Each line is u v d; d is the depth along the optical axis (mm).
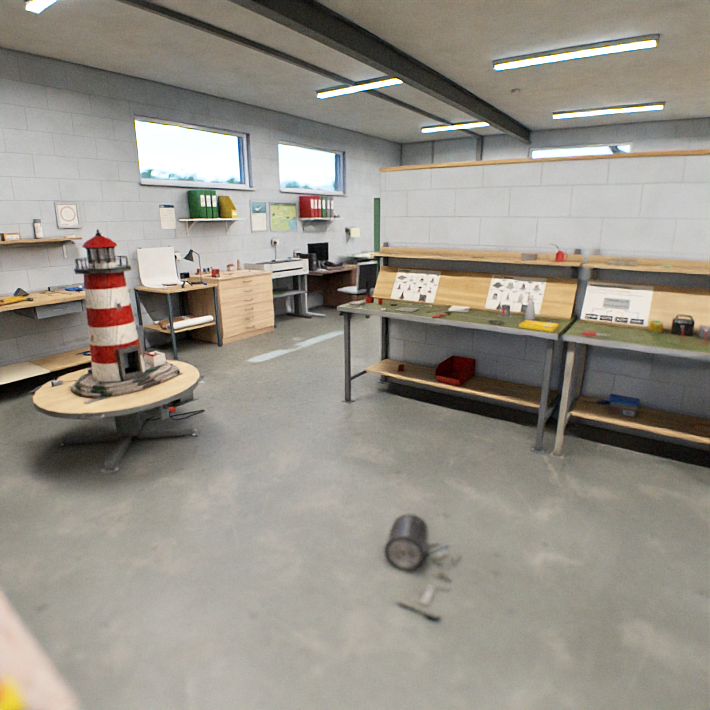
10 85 4101
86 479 2804
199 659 1631
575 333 2843
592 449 3149
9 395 4181
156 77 5108
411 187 3897
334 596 1927
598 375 3396
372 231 9591
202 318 5602
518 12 3535
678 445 3178
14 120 4182
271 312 6492
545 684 1527
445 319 3255
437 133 8786
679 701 1441
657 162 2872
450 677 1563
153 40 4033
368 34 3984
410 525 2111
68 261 4815
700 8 3315
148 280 5537
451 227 3780
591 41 4084
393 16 3642
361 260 8653
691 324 2740
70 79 4517
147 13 3483
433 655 1649
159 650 1663
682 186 2826
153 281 5581
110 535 2296
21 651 852
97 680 1537
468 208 3661
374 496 2642
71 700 762
